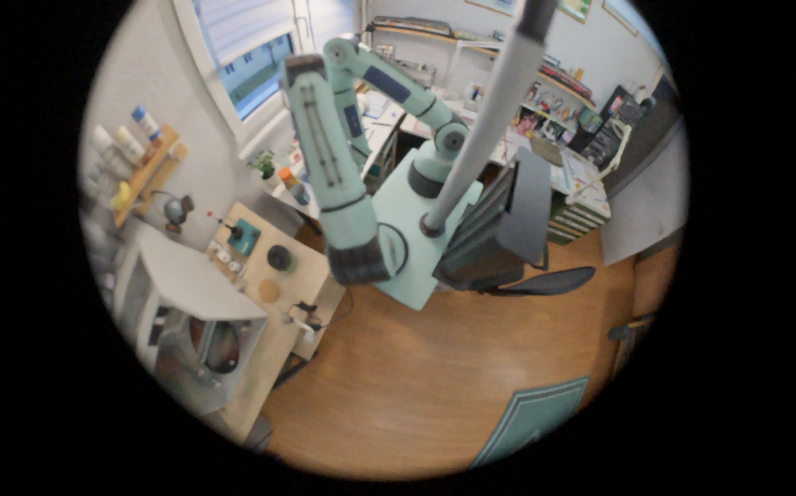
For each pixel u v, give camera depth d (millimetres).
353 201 320
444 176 603
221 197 727
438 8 1085
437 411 684
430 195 641
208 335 371
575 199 962
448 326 1155
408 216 611
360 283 325
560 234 1334
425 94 489
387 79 460
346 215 307
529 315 1111
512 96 187
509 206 485
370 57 438
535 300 1184
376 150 1127
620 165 1376
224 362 333
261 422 419
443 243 559
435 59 1471
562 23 684
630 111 627
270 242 702
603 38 520
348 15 1015
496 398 672
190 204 499
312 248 1515
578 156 1239
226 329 426
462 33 1181
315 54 321
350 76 494
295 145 1092
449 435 486
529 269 1369
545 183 300
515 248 232
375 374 928
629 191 1069
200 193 599
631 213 971
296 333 503
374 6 1233
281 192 951
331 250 331
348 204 318
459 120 521
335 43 403
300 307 561
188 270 365
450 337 1098
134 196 213
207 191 637
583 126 1076
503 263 268
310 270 652
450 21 1139
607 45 531
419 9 1146
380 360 1003
